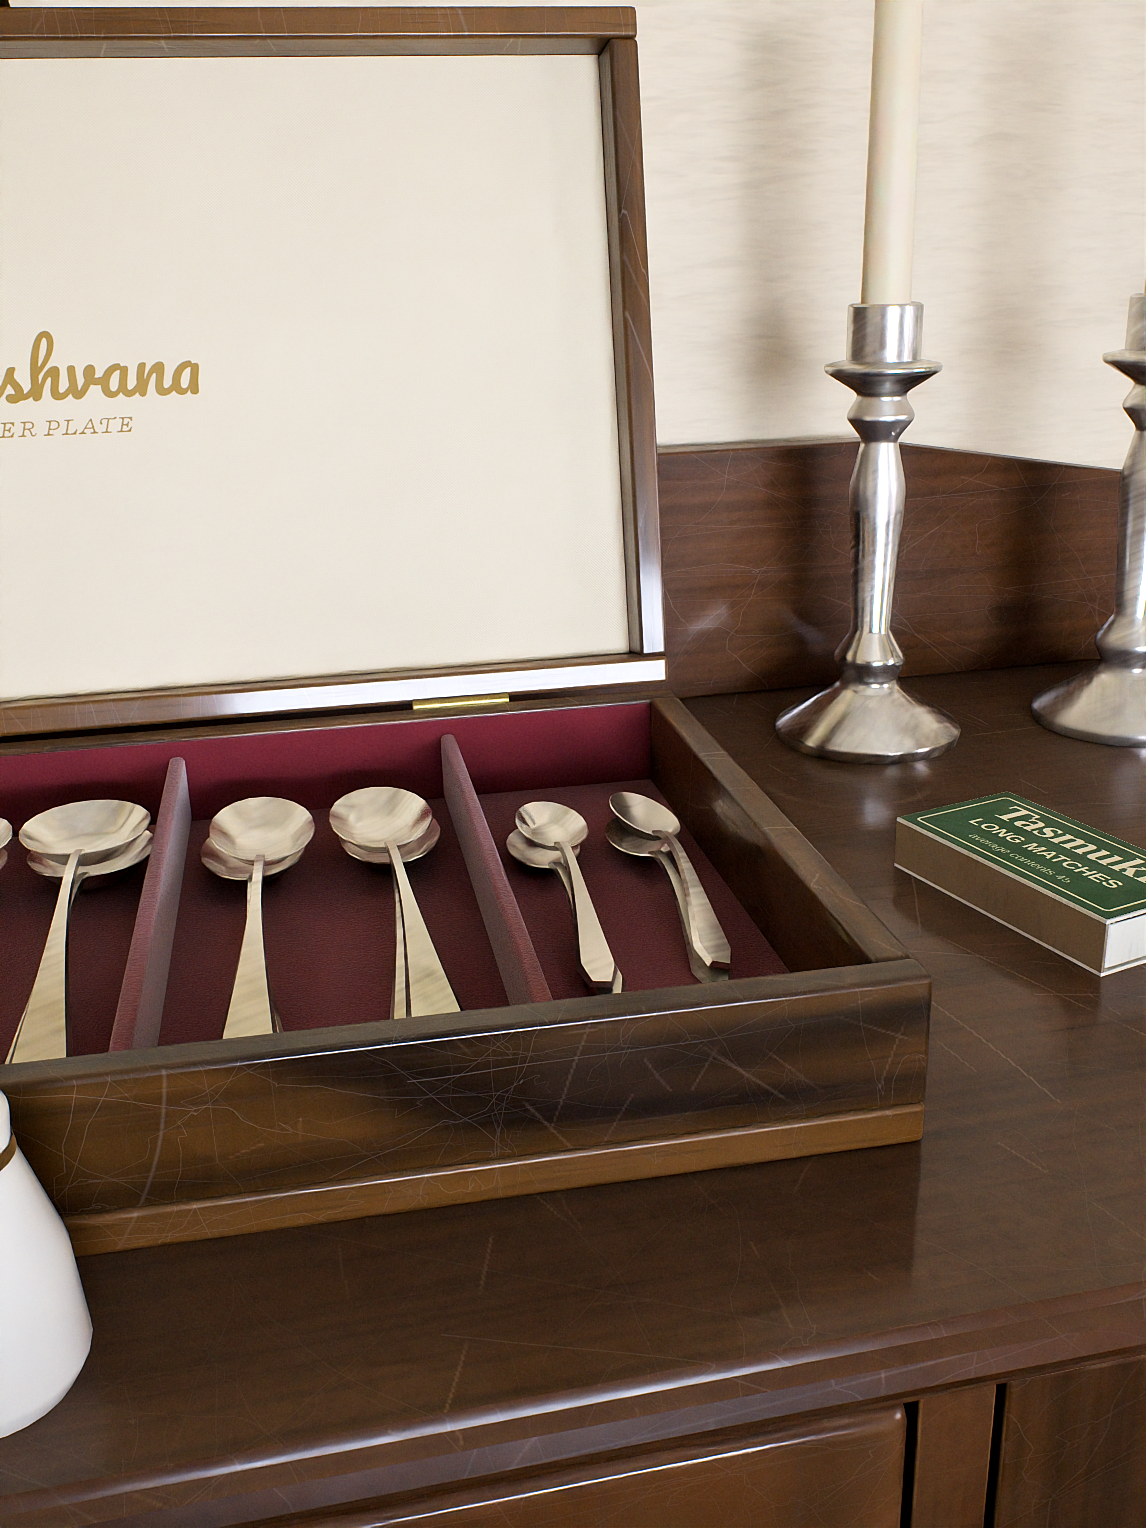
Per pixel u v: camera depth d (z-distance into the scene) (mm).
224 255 583
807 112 732
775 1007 365
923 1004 373
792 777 657
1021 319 793
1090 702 699
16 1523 284
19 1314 293
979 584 791
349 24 557
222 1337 326
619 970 448
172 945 477
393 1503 313
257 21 551
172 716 587
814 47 723
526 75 592
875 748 668
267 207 582
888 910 524
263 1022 410
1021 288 787
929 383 794
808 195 746
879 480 657
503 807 593
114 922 499
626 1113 368
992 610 798
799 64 724
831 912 410
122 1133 343
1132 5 751
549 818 547
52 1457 294
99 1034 427
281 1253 353
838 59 727
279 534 604
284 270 587
